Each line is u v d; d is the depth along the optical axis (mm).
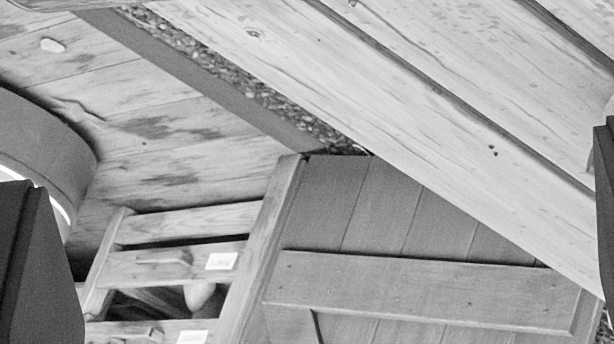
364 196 2706
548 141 602
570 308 2352
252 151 2958
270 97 2719
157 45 2654
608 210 224
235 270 3047
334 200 2739
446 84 585
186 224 3267
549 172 630
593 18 508
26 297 220
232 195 3214
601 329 3300
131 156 3187
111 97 2926
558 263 716
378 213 2670
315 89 624
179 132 2983
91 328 3338
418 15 543
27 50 2845
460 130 618
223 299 3383
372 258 2604
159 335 3109
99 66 2810
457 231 2561
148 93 2853
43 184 2987
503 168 638
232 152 2994
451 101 601
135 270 3322
